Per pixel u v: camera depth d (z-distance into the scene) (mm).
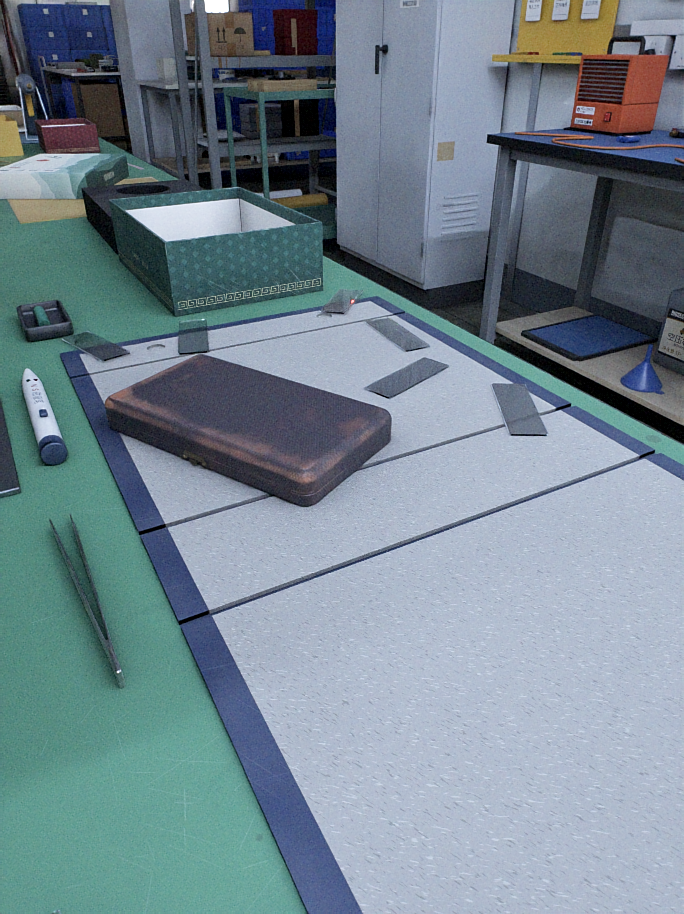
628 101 1953
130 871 210
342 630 292
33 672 276
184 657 283
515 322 2405
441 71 2536
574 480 394
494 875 206
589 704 259
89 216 956
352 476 396
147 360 542
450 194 2809
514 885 204
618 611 302
